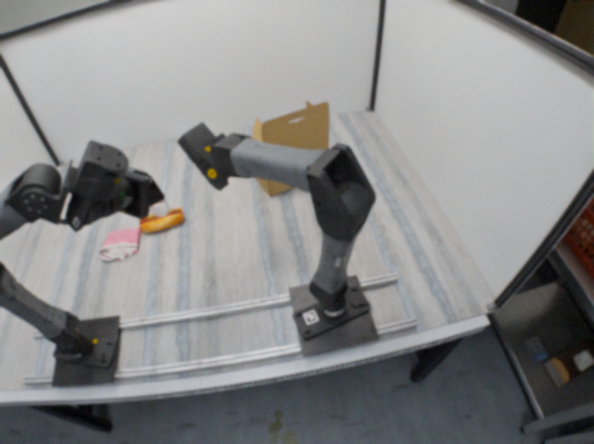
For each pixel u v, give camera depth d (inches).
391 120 51.11
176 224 41.01
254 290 34.89
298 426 50.23
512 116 25.54
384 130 53.33
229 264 37.26
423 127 41.68
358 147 50.46
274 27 44.30
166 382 28.70
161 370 28.60
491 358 54.95
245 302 33.10
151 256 38.51
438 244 37.54
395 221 40.21
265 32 44.64
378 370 55.69
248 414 51.82
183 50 44.21
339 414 51.17
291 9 42.70
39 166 15.98
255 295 34.49
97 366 28.19
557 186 22.10
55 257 39.02
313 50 47.98
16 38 35.94
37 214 15.94
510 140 26.49
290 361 29.91
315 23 44.81
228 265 37.17
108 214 19.61
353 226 18.95
